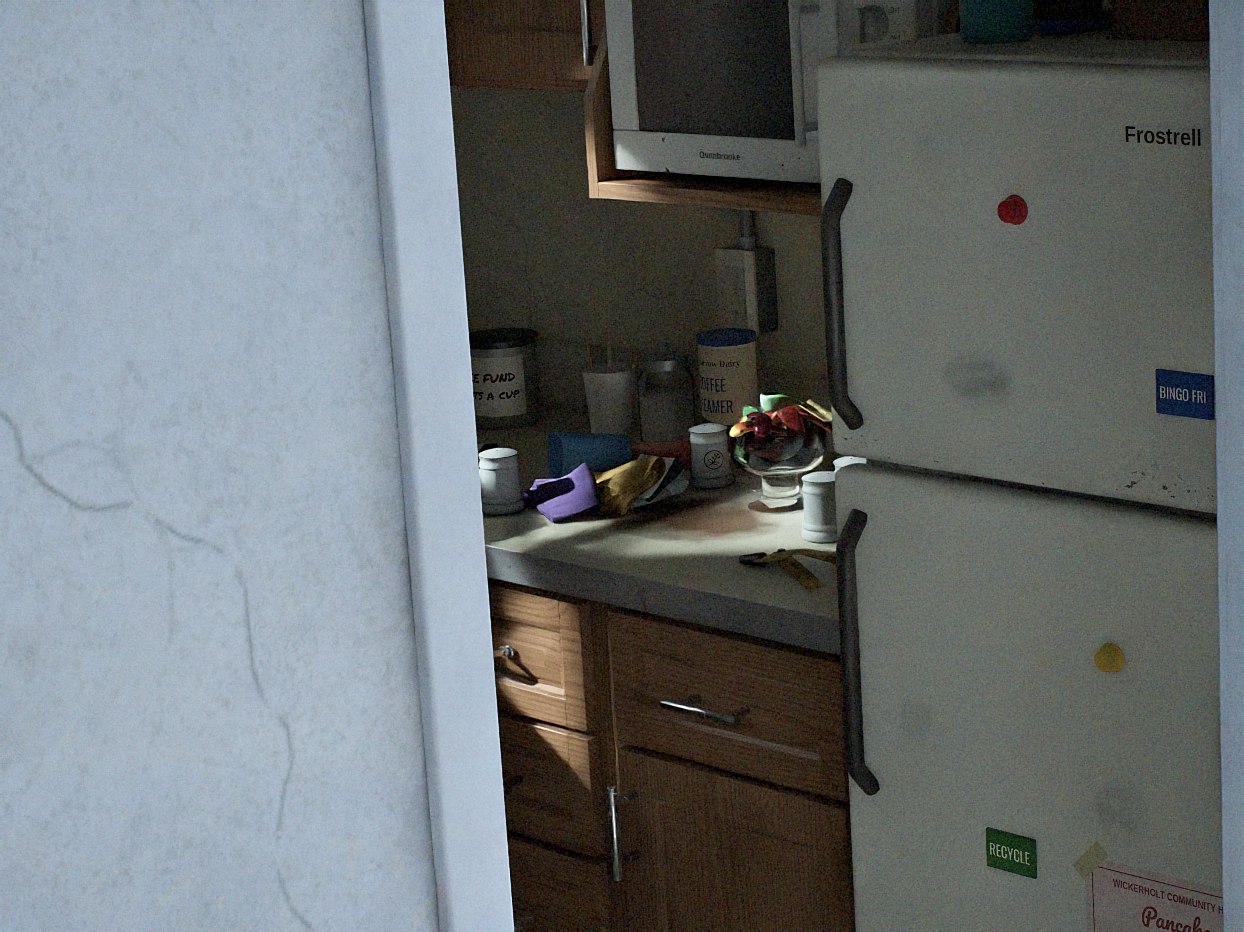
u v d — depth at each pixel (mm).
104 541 1379
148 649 1405
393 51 1451
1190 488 2689
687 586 3279
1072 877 2890
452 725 1536
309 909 1497
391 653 1515
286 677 1467
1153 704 2772
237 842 1458
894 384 2924
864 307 2931
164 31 1367
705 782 3349
